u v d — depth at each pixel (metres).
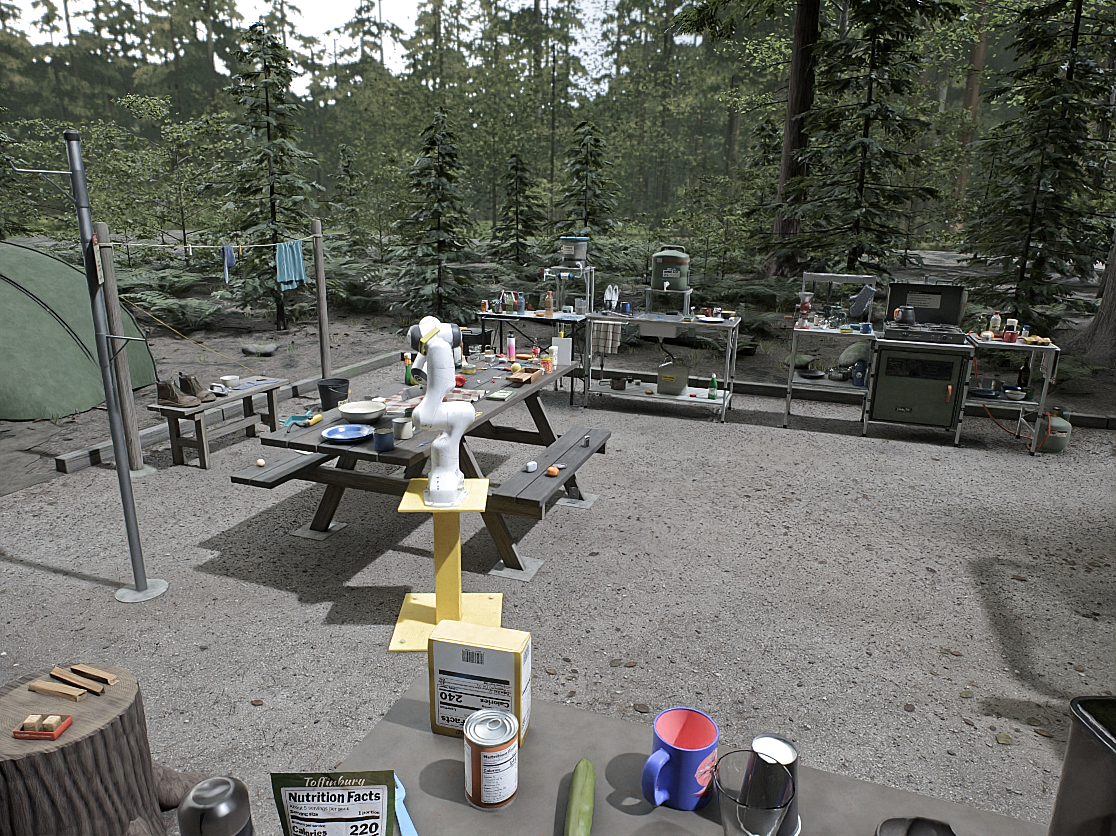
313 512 4.281
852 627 3.192
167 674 2.784
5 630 3.046
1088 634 3.167
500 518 3.614
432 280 10.262
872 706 2.679
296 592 3.395
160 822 2.069
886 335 5.761
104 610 3.212
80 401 6.074
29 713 1.866
